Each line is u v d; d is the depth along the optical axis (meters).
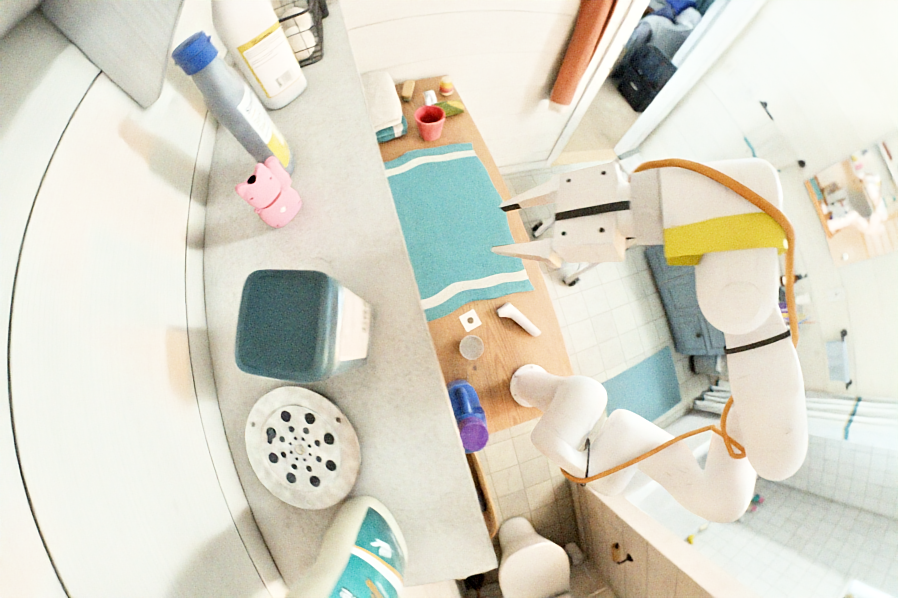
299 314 0.161
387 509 0.235
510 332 0.719
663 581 0.519
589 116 1.923
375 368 0.266
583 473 0.335
